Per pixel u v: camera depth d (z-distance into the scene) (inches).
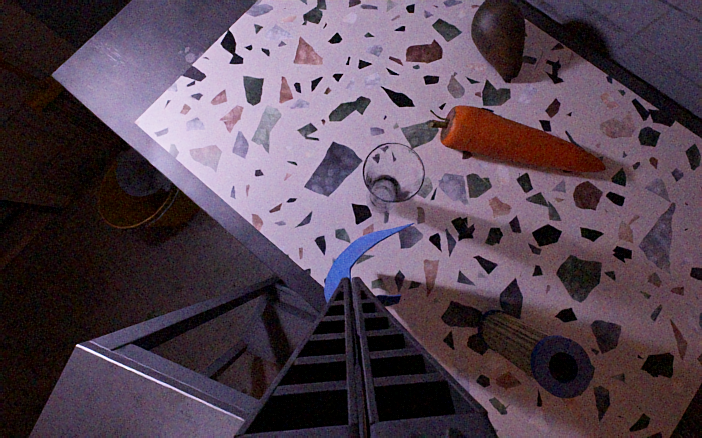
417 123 15.81
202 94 16.10
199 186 15.36
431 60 16.42
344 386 3.59
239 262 49.55
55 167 45.30
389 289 14.40
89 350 13.80
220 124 15.81
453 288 14.40
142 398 13.43
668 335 14.04
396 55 16.47
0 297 48.67
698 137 15.66
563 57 16.44
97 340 14.70
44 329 47.84
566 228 14.88
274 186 15.25
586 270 14.54
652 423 13.42
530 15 16.99
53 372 46.77
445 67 16.35
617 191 15.19
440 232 14.85
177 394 13.45
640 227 14.88
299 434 3.01
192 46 16.69
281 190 15.22
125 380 13.55
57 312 48.27
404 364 4.11
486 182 15.27
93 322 48.00
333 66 16.37
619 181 15.27
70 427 13.24
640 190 15.19
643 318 14.16
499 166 15.41
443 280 14.47
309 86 16.17
